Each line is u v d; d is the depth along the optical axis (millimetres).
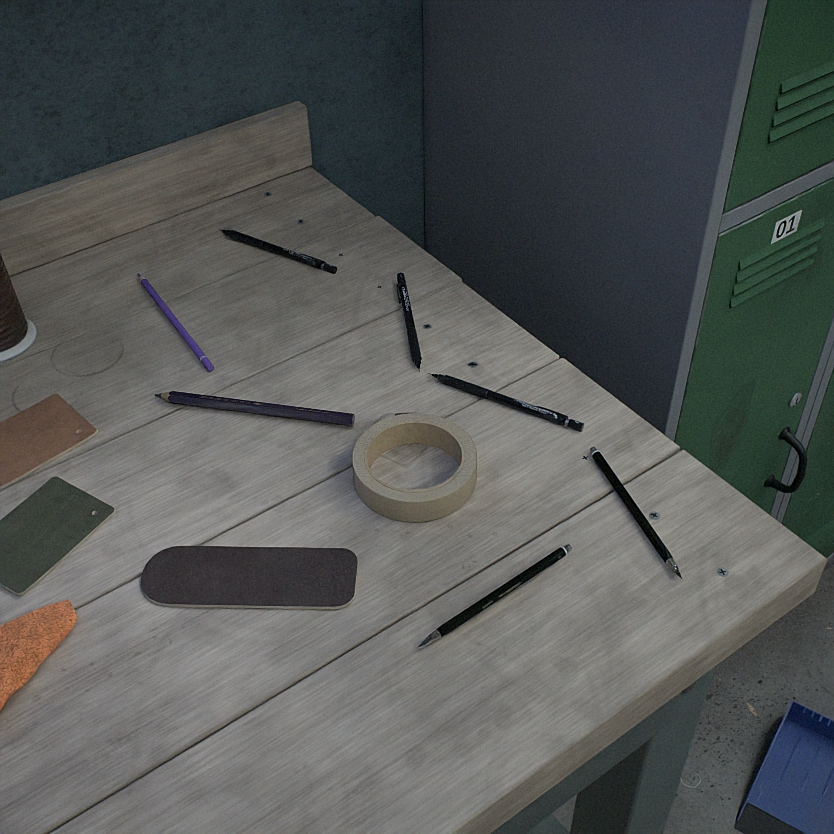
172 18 1051
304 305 1035
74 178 1070
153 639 753
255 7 1098
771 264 1105
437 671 730
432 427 875
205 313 1028
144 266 1087
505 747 688
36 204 1047
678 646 742
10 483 863
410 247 1105
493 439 895
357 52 1206
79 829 652
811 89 971
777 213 1061
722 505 837
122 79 1055
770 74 922
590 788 1059
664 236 1050
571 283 1208
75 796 667
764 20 877
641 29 961
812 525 1660
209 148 1131
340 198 1177
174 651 745
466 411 921
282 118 1165
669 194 1020
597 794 1051
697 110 947
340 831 648
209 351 985
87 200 1078
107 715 709
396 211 1381
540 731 696
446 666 733
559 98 1092
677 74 948
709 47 907
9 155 1029
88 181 1068
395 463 876
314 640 750
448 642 747
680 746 978
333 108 1229
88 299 1047
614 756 857
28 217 1050
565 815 1550
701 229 1004
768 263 1102
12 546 813
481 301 1036
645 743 925
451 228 1369
